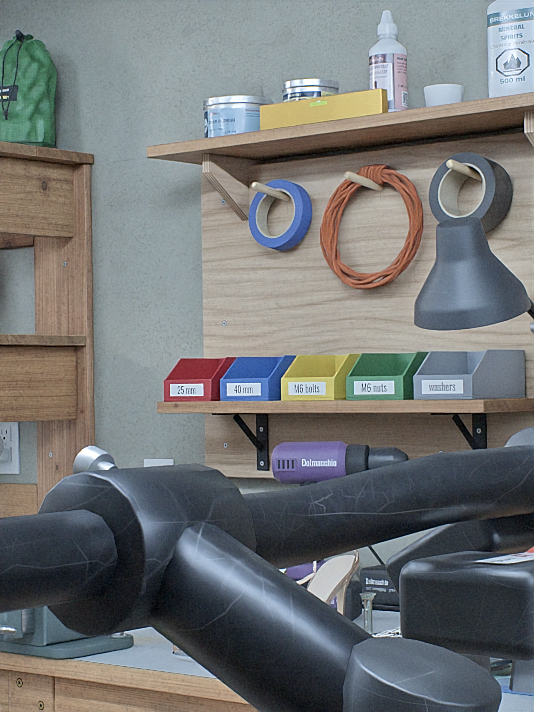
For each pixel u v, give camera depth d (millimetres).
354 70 2677
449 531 547
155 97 2955
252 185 2645
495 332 2463
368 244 2611
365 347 2614
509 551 548
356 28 2675
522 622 484
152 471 421
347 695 366
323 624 383
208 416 2821
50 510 417
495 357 2360
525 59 2347
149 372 2962
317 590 2061
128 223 2996
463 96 2546
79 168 3046
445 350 2519
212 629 391
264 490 2793
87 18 3064
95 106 3050
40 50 3024
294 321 2704
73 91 3087
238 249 2780
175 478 421
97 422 3044
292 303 2707
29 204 2968
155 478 416
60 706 2033
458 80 2552
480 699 360
